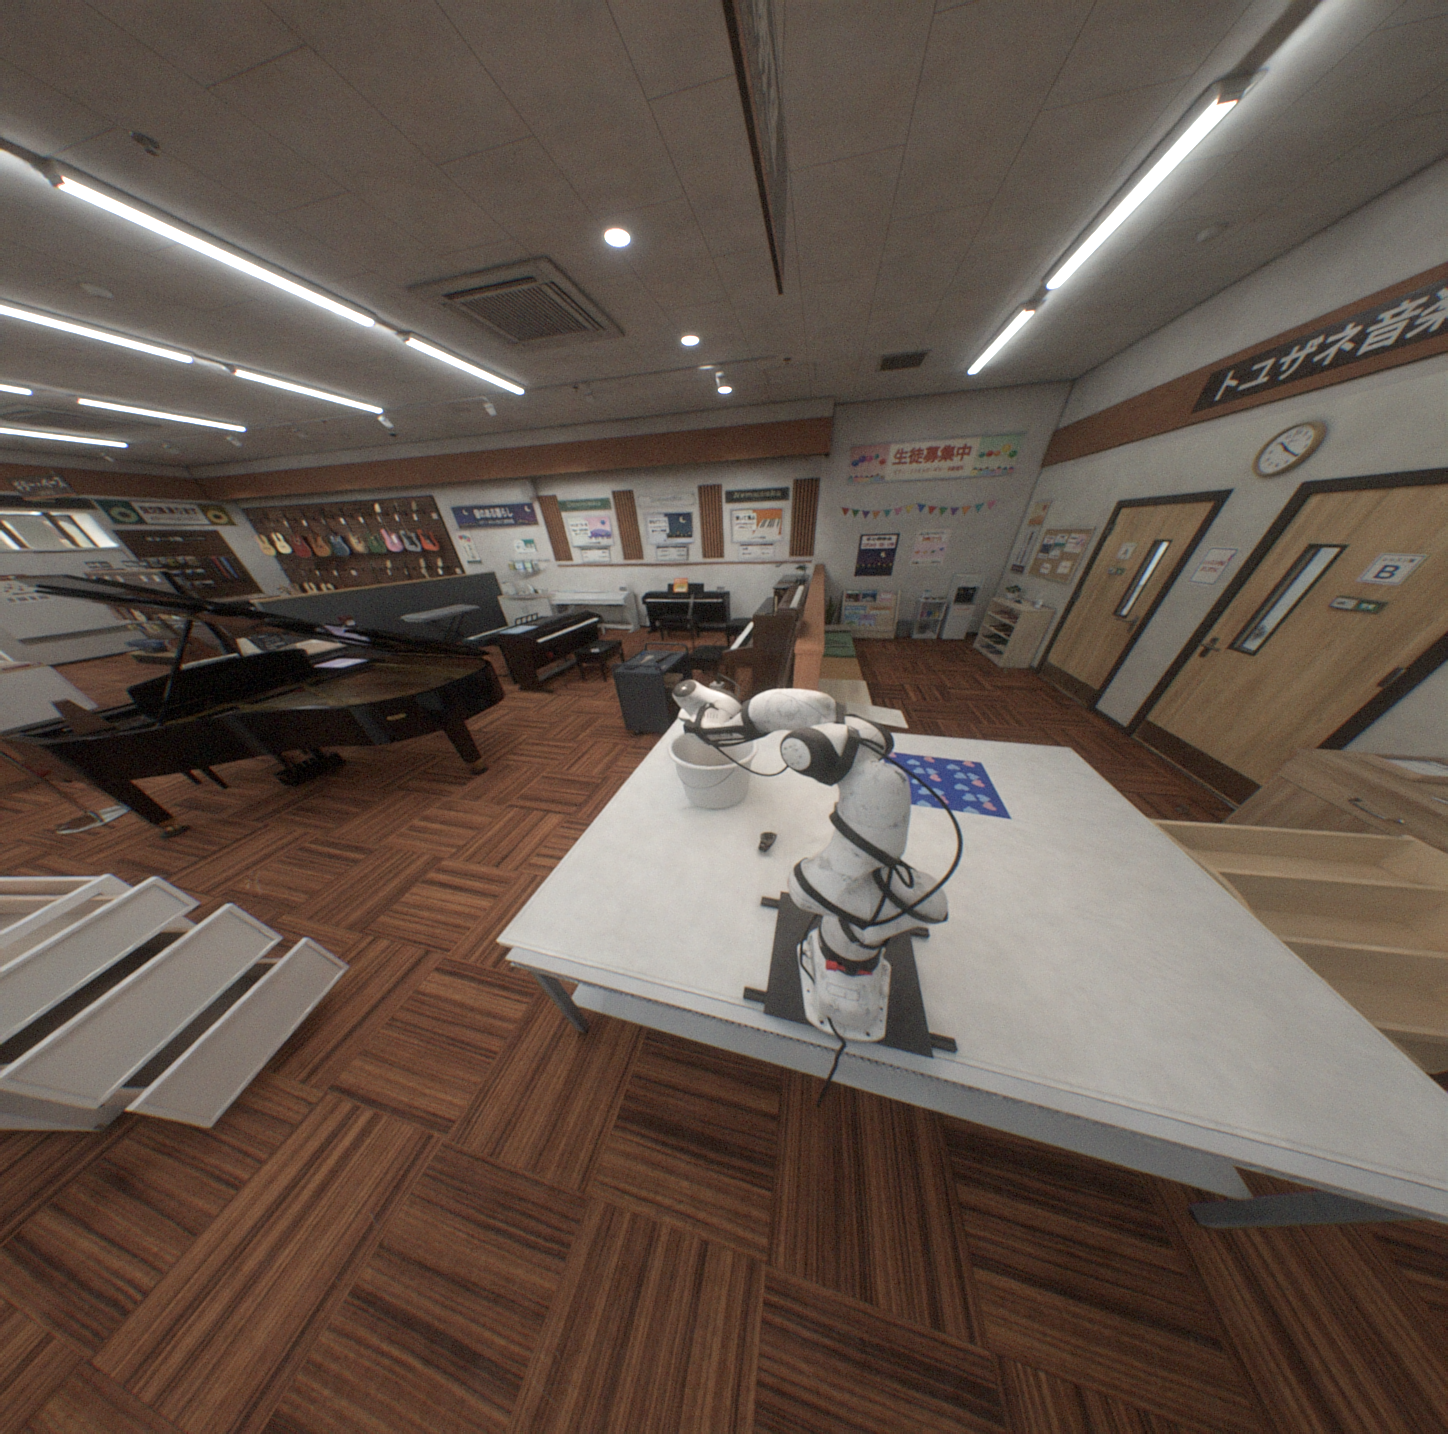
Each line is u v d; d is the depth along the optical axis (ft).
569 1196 3.239
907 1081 3.392
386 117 4.532
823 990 2.359
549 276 7.242
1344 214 6.511
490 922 5.593
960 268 7.544
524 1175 3.354
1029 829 3.889
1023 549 15.865
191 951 3.605
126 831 7.682
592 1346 2.635
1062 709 11.360
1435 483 5.282
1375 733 5.607
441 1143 3.549
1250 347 7.803
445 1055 4.158
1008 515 16.257
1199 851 4.257
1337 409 6.403
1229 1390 2.436
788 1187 3.246
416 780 9.016
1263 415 7.501
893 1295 2.774
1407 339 5.642
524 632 13.001
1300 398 6.930
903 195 5.841
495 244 6.527
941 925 2.984
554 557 21.887
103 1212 3.239
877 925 2.024
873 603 19.159
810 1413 2.412
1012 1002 2.488
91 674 17.895
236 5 3.558
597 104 4.473
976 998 2.516
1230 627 7.718
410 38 3.832
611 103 4.467
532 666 13.405
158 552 21.931
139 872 6.683
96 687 16.112
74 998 3.668
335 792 8.678
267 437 17.325
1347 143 5.259
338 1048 4.246
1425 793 4.402
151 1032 3.342
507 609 23.045
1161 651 9.170
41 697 12.485
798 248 6.861
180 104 4.329
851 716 2.372
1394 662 5.503
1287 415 7.102
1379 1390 2.422
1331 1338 2.579
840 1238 3.005
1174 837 4.231
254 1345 2.677
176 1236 3.114
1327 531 6.382
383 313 8.361
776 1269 2.887
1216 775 7.693
